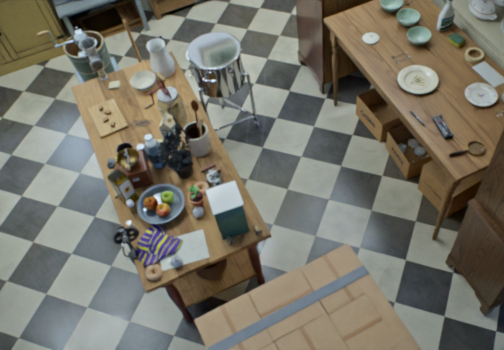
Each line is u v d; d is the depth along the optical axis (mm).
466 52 3229
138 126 3090
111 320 3265
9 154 4023
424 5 3521
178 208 2765
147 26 4680
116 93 3244
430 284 3293
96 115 3129
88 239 3585
